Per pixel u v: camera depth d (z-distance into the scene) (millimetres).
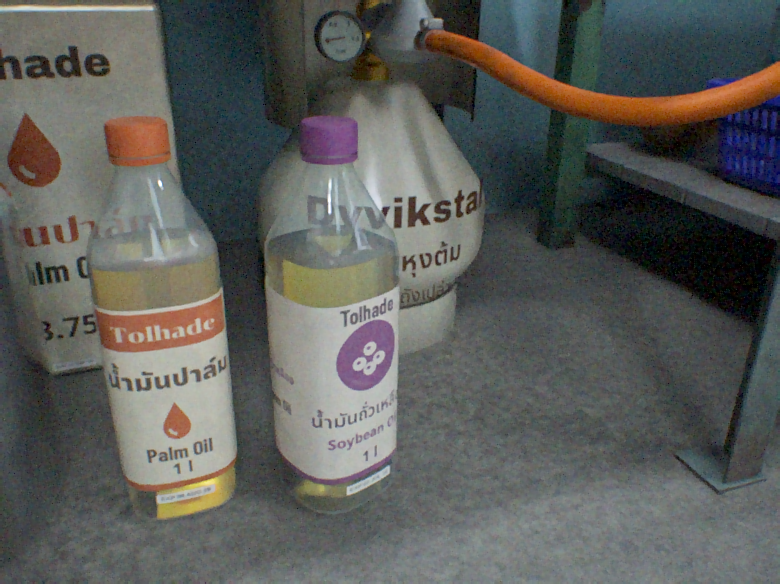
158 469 463
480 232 707
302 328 432
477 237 697
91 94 573
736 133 768
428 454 559
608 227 1086
